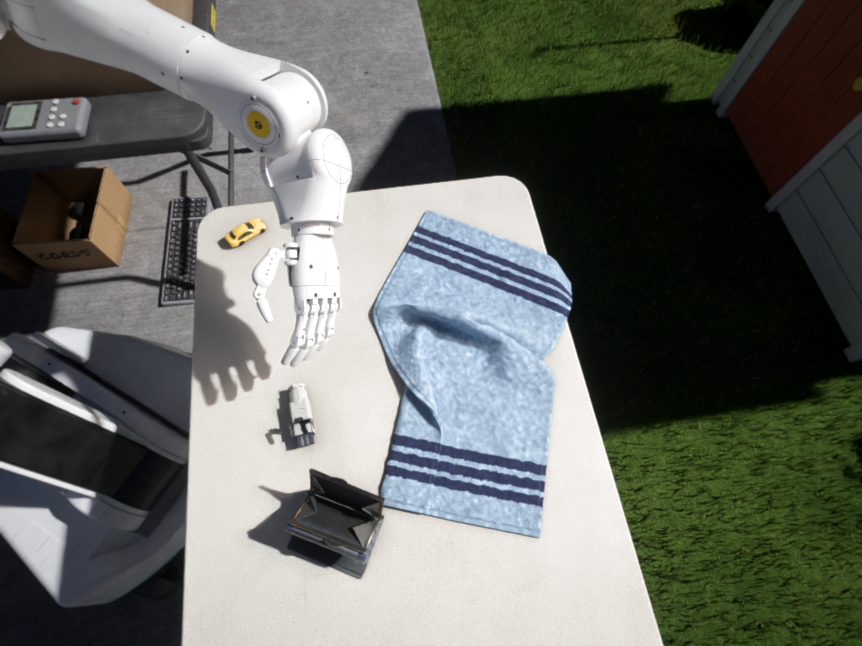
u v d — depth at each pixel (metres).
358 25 2.179
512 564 0.653
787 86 1.663
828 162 1.559
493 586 0.642
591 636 0.622
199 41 0.548
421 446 0.705
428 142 1.913
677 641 1.244
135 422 0.990
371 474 0.696
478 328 0.746
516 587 0.642
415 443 0.707
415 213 0.879
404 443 0.706
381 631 0.619
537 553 0.659
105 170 1.627
